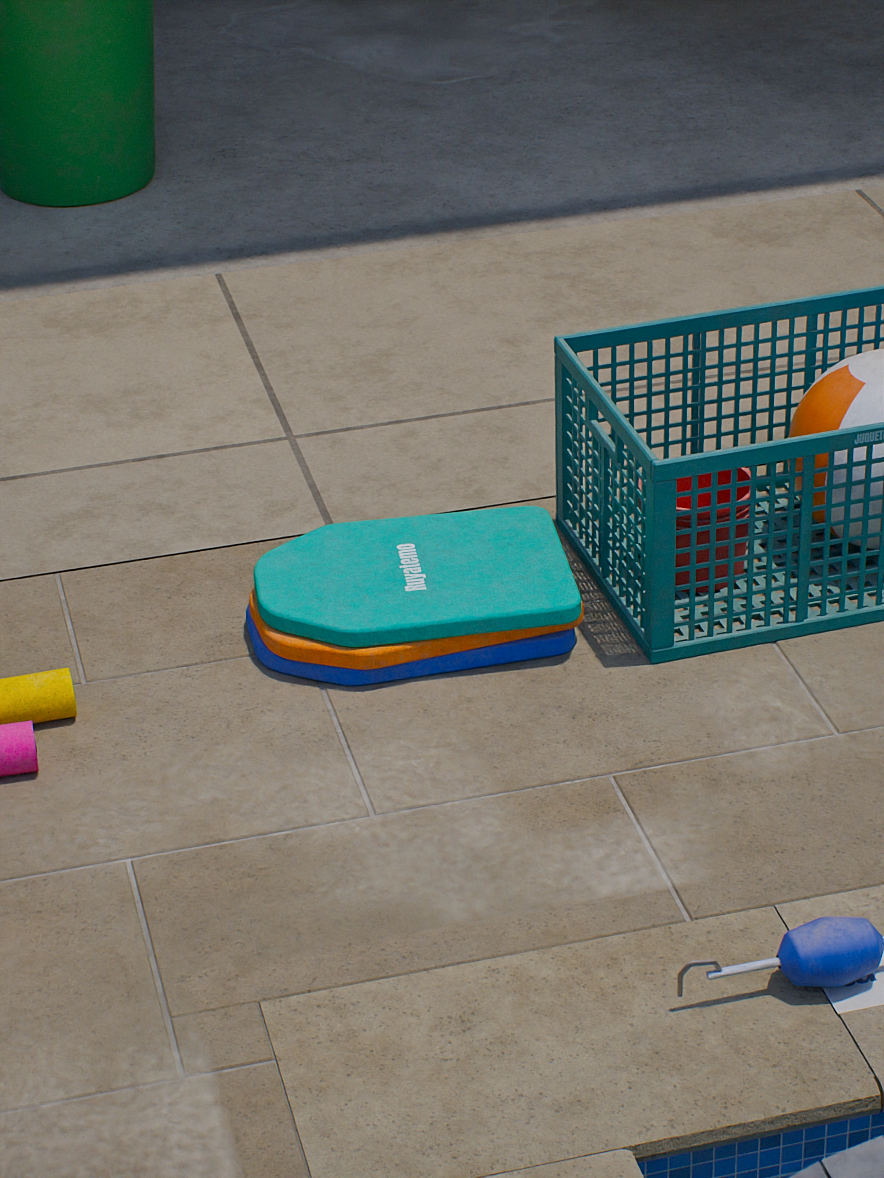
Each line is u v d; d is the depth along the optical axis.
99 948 2.903
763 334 4.221
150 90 4.786
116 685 3.371
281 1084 2.700
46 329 4.328
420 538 3.497
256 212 4.737
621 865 3.003
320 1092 2.685
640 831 3.064
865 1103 2.662
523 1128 2.628
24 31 4.584
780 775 3.148
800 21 5.559
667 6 5.674
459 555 3.454
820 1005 2.778
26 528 3.741
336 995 2.818
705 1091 2.667
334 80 5.334
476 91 5.250
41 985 2.850
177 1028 2.780
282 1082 2.705
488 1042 2.744
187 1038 2.765
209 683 3.368
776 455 3.264
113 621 3.511
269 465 3.884
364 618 3.323
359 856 3.034
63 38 4.590
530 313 4.320
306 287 4.441
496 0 5.748
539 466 3.853
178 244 4.621
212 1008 2.807
